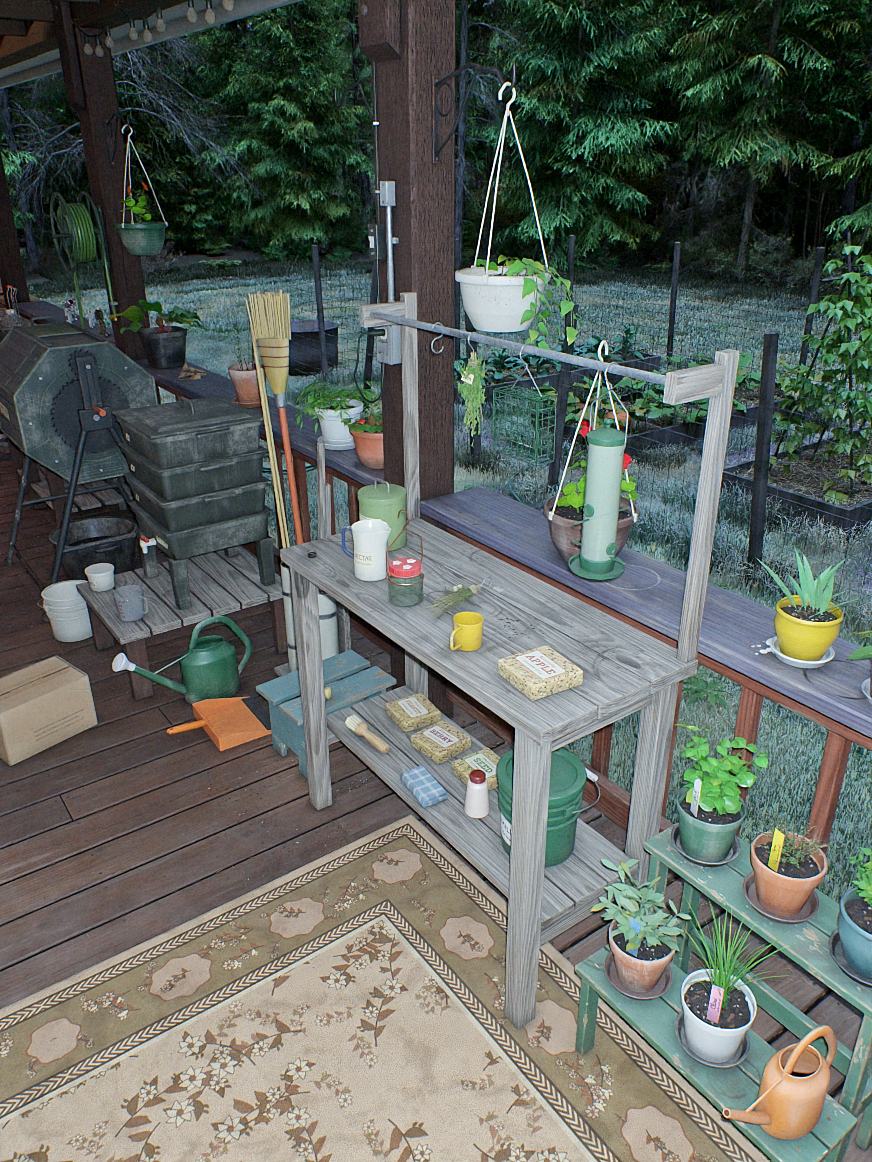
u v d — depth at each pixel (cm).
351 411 299.4
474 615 181.0
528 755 160.4
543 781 164.4
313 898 225.2
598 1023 191.9
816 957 150.9
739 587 589.2
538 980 202.1
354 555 208.9
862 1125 166.2
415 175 221.8
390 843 243.2
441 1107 175.2
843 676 169.3
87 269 2338.6
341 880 230.8
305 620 230.0
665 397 145.8
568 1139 169.3
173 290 1999.6
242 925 217.4
